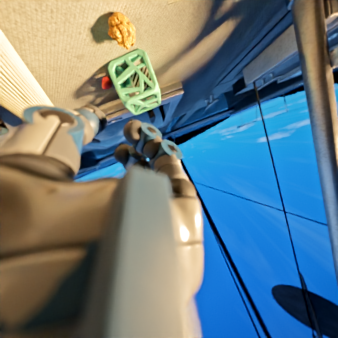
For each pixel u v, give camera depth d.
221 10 0.211
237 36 0.295
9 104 0.162
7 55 0.117
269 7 0.246
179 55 0.282
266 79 0.911
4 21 0.127
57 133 0.057
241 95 2.813
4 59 0.117
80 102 0.310
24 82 0.147
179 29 0.216
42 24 0.141
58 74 0.210
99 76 0.250
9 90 0.144
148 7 0.165
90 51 0.193
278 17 0.287
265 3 0.232
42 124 0.055
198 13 0.200
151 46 0.228
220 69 0.438
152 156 0.092
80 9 0.141
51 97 0.256
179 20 0.199
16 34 0.140
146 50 0.232
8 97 0.149
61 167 0.050
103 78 0.249
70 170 0.058
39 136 0.050
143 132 0.088
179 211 0.053
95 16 0.152
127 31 0.159
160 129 2.875
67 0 0.130
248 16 0.248
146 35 0.203
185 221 0.051
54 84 0.227
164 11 0.177
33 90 0.166
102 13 0.152
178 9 0.182
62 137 0.057
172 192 0.065
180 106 0.716
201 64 0.356
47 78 0.210
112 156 3.925
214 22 0.230
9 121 0.278
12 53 0.123
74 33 0.161
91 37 0.174
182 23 0.207
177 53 0.273
